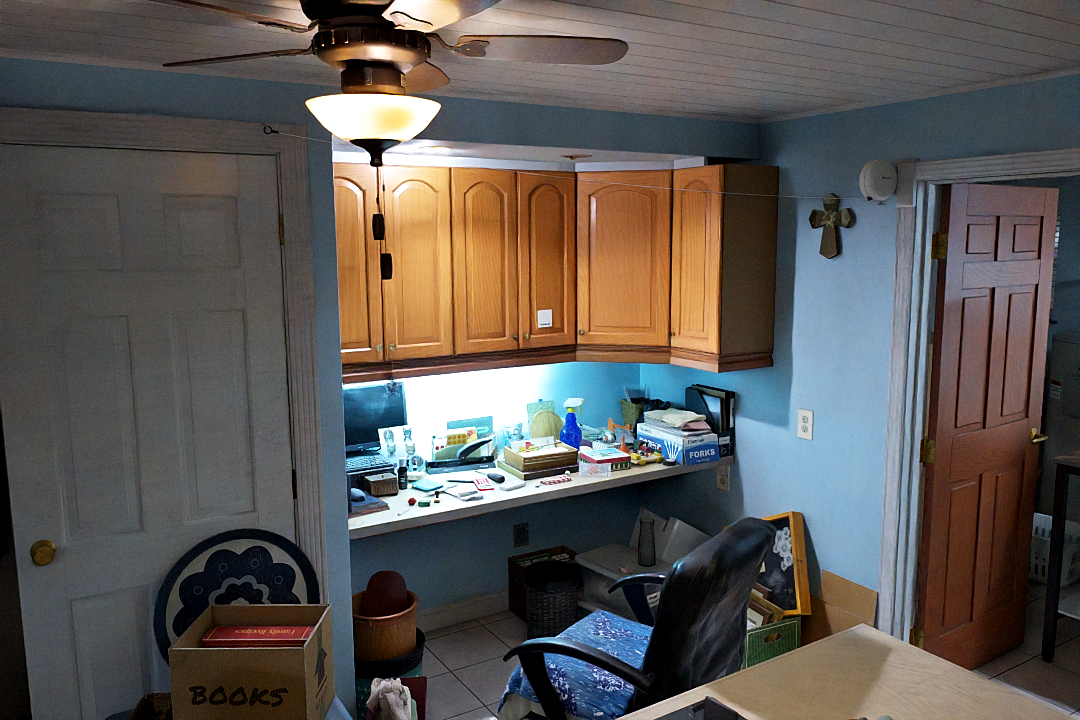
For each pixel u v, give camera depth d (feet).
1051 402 15.728
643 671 7.047
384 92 5.435
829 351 10.977
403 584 10.410
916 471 10.284
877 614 10.600
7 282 7.262
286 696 7.302
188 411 8.184
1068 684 11.146
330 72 8.143
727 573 6.761
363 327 10.627
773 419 11.906
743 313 11.403
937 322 10.103
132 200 7.696
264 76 8.146
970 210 10.111
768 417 11.984
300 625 8.149
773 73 8.376
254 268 8.332
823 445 11.185
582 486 11.195
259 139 8.175
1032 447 11.691
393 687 9.022
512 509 13.384
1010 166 8.750
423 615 12.726
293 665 7.266
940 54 7.543
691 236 11.475
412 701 9.476
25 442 7.472
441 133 9.206
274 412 8.602
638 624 8.598
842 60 7.761
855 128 10.365
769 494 12.089
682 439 12.029
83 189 7.481
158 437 8.049
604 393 14.078
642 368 14.362
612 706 7.316
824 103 10.291
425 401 12.363
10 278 7.270
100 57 7.377
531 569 12.406
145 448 8.000
